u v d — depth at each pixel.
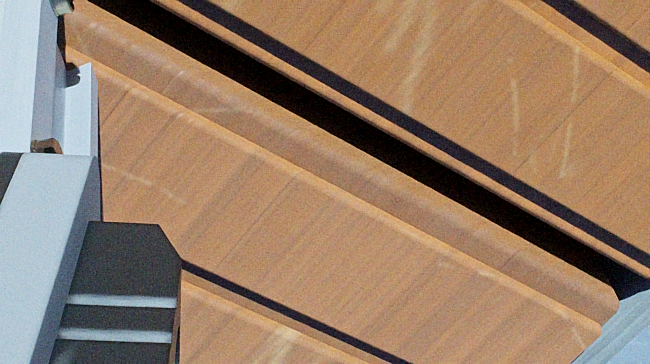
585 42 0.175
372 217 0.186
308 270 0.190
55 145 0.115
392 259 0.192
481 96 0.175
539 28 0.170
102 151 0.171
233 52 0.182
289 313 0.198
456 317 0.201
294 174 0.179
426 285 0.196
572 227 0.196
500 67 0.173
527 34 0.170
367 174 0.184
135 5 0.173
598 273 0.212
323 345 0.202
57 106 0.149
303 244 0.187
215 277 0.191
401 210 0.188
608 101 0.179
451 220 0.192
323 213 0.184
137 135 0.171
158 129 0.171
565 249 0.211
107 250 0.086
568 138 0.182
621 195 0.191
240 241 0.185
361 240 0.188
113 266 0.084
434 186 0.194
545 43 0.171
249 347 0.198
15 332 0.069
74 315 0.078
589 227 0.196
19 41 0.129
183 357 0.198
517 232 0.202
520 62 0.173
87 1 0.164
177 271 0.084
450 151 0.183
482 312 0.201
